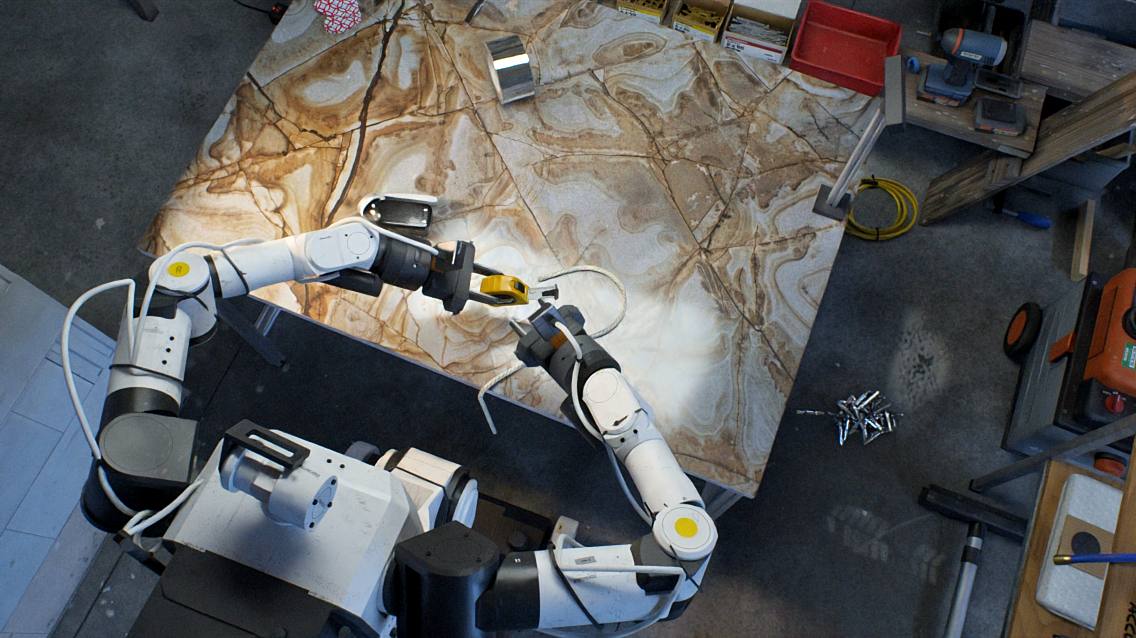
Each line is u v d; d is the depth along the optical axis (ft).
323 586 3.356
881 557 7.389
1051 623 5.928
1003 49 6.666
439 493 5.385
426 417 7.762
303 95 5.898
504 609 3.387
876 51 7.474
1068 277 8.276
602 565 3.421
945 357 7.995
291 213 5.599
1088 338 6.836
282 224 5.572
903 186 8.492
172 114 8.788
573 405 4.371
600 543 7.408
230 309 6.647
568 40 6.067
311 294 5.412
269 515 3.377
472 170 5.715
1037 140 7.244
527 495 7.539
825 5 7.353
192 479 3.603
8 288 5.301
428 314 5.375
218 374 7.876
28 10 9.206
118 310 8.074
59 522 6.664
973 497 7.566
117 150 8.643
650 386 5.234
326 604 3.325
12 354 5.538
